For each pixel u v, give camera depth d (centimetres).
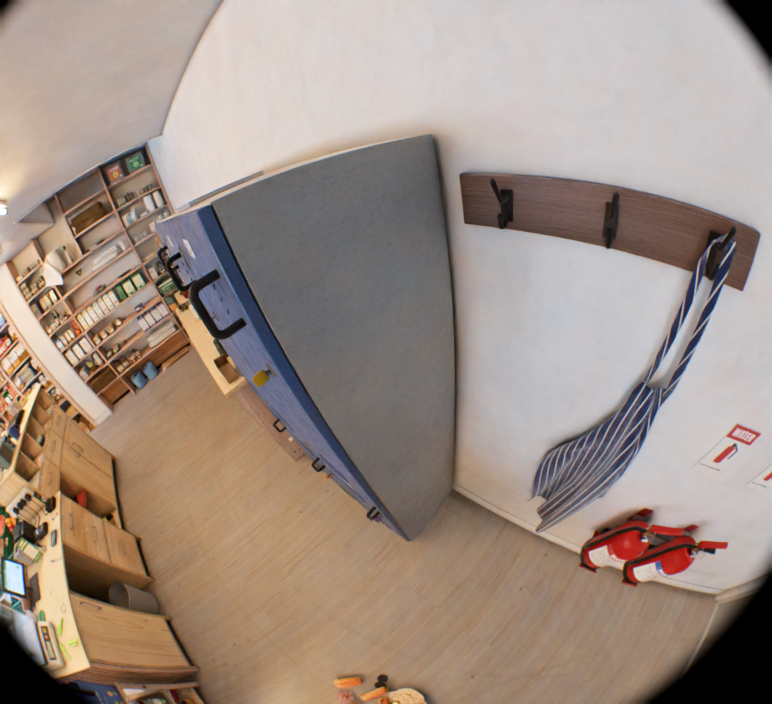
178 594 97.3
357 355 44.1
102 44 30.8
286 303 32.1
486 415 82.9
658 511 41.7
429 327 58.9
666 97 13.8
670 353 31.0
